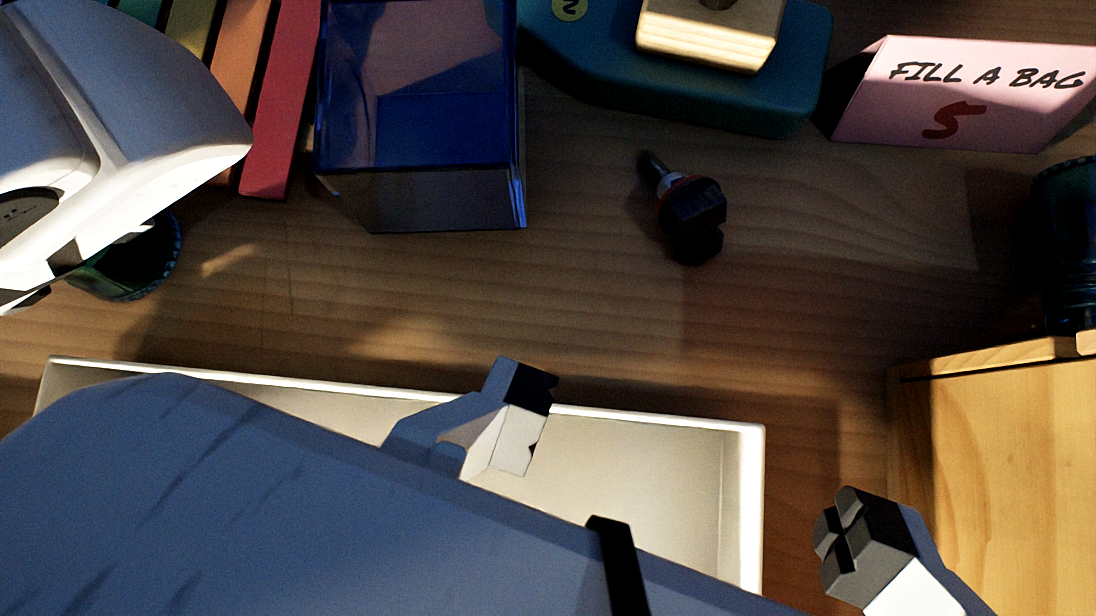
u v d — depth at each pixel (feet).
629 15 0.968
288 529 0.249
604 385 0.949
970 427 0.723
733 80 0.937
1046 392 0.616
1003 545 0.656
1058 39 1.021
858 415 0.921
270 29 1.102
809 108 0.925
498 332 0.974
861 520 0.403
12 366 1.004
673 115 1.006
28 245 0.520
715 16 0.858
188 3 1.041
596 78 0.960
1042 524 0.607
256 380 0.809
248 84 1.005
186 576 0.223
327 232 1.021
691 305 0.966
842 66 0.991
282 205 1.035
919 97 0.914
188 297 1.012
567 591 0.259
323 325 0.991
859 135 0.988
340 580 0.237
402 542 0.258
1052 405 0.607
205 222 1.036
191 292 1.013
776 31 0.853
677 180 0.912
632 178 1.012
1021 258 0.954
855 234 0.974
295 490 0.265
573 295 0.979
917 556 0.383
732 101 0.935
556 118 1.040
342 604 0.230
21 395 0.994
